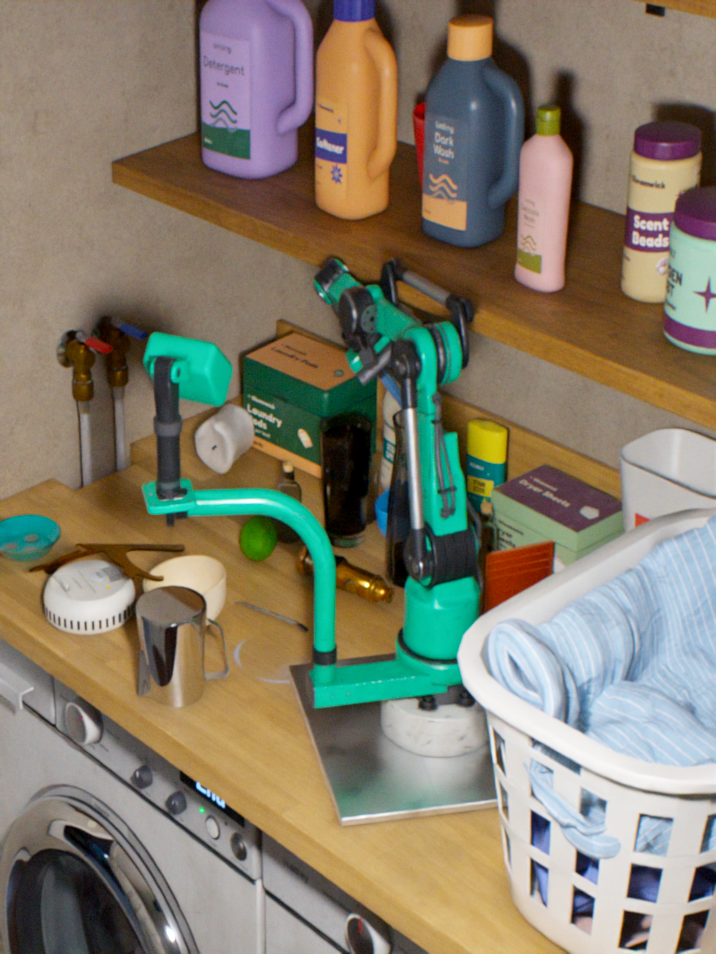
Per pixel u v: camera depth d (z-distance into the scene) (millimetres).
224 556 2950
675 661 2342
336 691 2449
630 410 2817
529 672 2096
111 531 3039
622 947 2148
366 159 2750
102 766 2898
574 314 2472
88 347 3099
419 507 2364
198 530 3020
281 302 3383
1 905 3194
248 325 3354
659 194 2419
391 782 2442
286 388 3119
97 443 3237
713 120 2569
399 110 3029
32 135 2973
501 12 2810
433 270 2621
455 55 2598
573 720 2135
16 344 3076
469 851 2341
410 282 2504
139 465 3209
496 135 2617
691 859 2024
